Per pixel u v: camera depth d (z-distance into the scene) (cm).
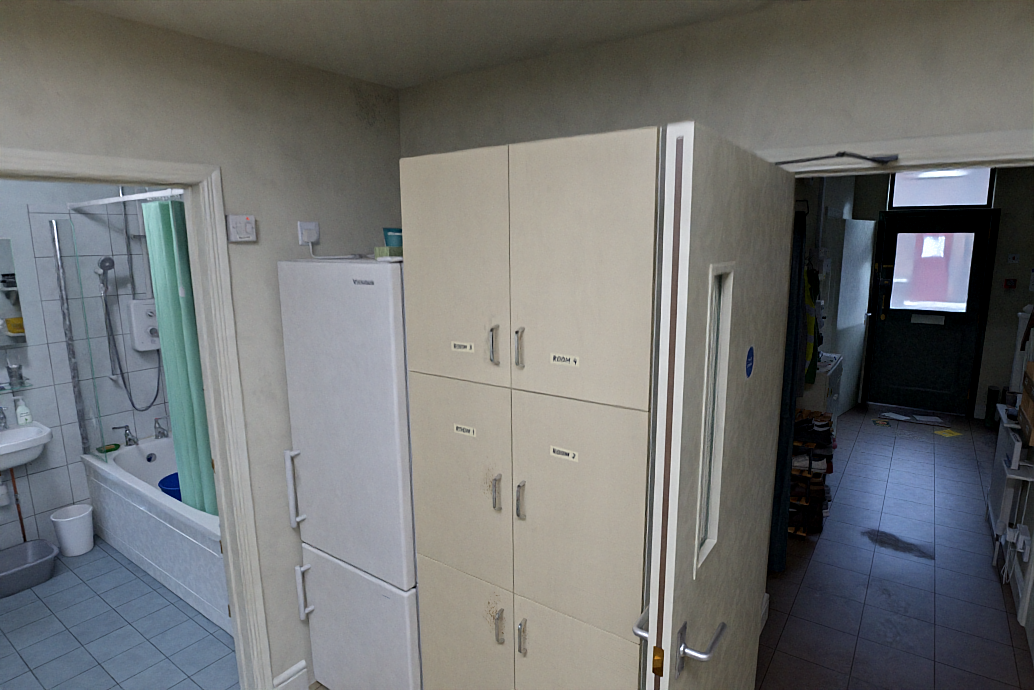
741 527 148.1
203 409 270.2
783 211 153.7
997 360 564.5
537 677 169.0
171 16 161.0
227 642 263.1
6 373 317.1
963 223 563.8
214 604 272.1
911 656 249.1
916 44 142.4
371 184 239.0
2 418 311.3
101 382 356.6
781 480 268.3
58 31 148.8
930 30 140.3
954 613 277.2
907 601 287.7
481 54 200.4
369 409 186.7
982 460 469.1
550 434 152.7
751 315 134.2
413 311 175.3
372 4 156.3
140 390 375.6
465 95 225.5
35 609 285.3
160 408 387.0
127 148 165.2
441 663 193.6
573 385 146.2
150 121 169.4
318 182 218.4
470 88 223.6
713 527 126.5
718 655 141.6
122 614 282.5
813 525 349.3
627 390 137.7
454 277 163.7
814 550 337.7
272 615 220.0
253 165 196.9
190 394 272.6
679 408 99.0
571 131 201.6
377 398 183.6
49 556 307.3
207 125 183.0
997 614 275.3
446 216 162.0
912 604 285.2
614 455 142.4
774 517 272.4
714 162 100.6
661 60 179.8
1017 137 132.5
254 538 208.5
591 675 157.2
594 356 141.4
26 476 329.0
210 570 268.5
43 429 311.7
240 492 203.3
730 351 120.0
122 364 365.4
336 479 203.4
